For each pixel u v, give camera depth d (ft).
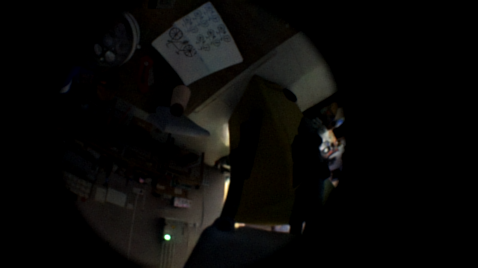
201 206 8.141
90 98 5.009
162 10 0.681
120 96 1.493
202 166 7.821
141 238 4.741
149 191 6.440
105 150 3.748
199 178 7.238
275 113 2.655
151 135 7.324
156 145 8.055
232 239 0.173
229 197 0.255
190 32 0.816
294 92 3.955
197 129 1.116
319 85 3.341
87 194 3.588
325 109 3.987
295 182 0.316
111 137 6.207
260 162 2.796
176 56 1.029
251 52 0.945
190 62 1.078
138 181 5.377
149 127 6.249
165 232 5.338
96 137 3.762
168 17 0.739
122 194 5.356
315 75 3.086
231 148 4.820
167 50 0.978
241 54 0.981
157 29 0.826
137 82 1.315
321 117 4.491
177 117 1.284
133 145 6.990
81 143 3.385
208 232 0.194
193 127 1.123
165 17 0.737
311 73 3.088
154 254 4.590
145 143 7.586
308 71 3.073
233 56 0.964
